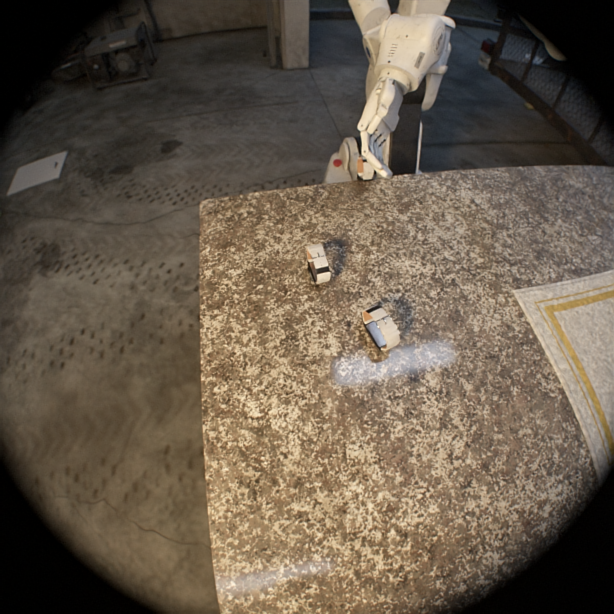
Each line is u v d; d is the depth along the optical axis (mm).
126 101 2485
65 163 2020
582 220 683
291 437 438
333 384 479
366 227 654
